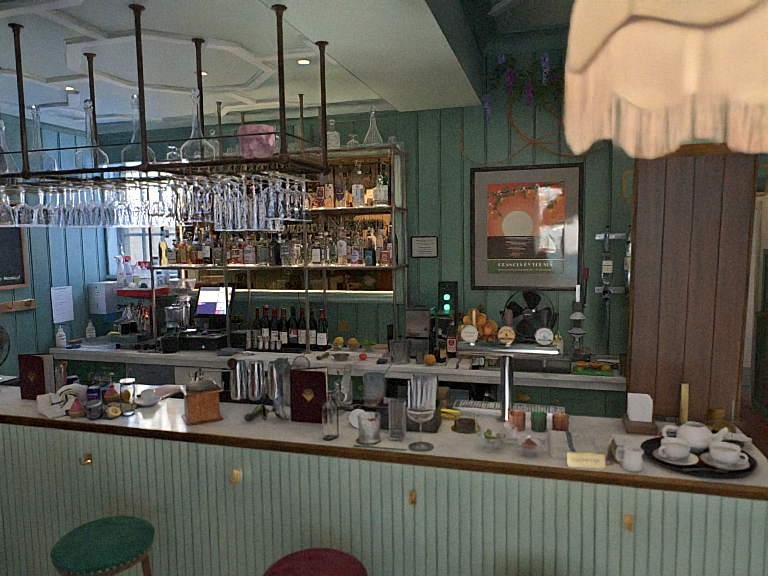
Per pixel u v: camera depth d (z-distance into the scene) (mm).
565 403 3586
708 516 1825
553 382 3570
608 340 4101
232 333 4535
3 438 2666
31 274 4527
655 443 2085
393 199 4010
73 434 2540
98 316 5200
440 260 4387
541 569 1995
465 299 4358
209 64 3403
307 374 2370
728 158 2110
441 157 4312
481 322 3862
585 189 4053
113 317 5181
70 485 2575
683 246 2210
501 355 2334
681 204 2183
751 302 6624
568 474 1874
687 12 736
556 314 3977
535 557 1996
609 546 1921
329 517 2215
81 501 2561
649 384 2346
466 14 3343
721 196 2140
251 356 4239
